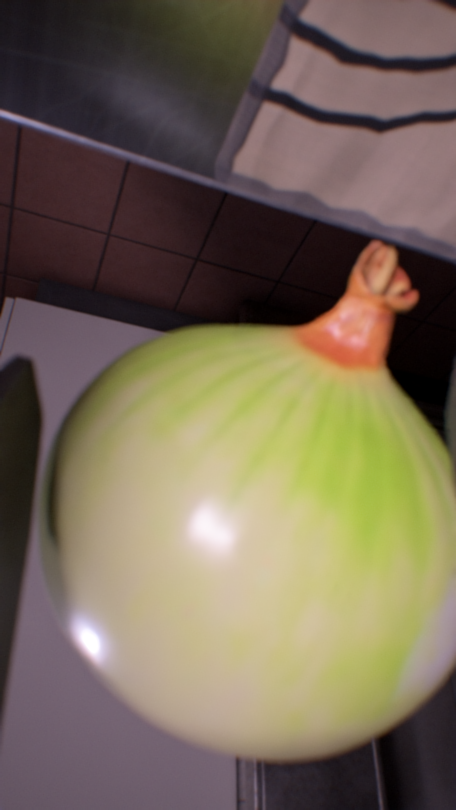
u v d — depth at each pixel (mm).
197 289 1455
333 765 974
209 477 78
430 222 164
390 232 167
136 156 149
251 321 1446
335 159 149
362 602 77
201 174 153
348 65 130
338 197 158
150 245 1345
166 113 140
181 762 988
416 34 125
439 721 1605
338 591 76
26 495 91
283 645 75
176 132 144
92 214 1275
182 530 77
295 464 79
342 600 76
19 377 88
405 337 1601
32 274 1415
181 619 76
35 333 1330
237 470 78
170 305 1500
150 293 1466
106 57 130
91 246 1346
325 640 75
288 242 1335
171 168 152
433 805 1485
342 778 968
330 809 938
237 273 1412
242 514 76
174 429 83
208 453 80
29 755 922
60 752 938
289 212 1269
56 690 980
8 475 85
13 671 973
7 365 90
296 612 75
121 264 1389
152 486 80
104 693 1002
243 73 132
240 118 140
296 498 77
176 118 141
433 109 138
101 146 147
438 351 1649
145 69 132
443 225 165
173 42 127
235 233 1315
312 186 155
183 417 83
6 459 84
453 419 94
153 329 1460
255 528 76
